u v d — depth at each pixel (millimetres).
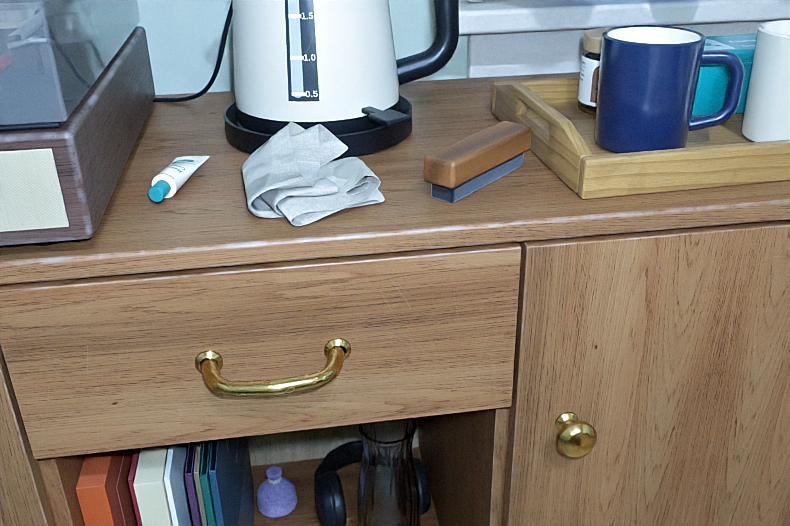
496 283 593
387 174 662
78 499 677
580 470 694
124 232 566
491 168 624
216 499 699
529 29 881
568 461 687
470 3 906
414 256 573
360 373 611
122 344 568
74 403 584
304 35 659
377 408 629
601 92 665
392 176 657
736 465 722
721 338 651
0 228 511
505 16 870
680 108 641
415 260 574
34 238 519
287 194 572
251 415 614
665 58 617
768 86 660
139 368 579
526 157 693
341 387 615
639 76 629
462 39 949
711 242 606
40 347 559
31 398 577
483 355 622
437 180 595
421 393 629
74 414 589
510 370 632
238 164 689
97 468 692
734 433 703
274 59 672
